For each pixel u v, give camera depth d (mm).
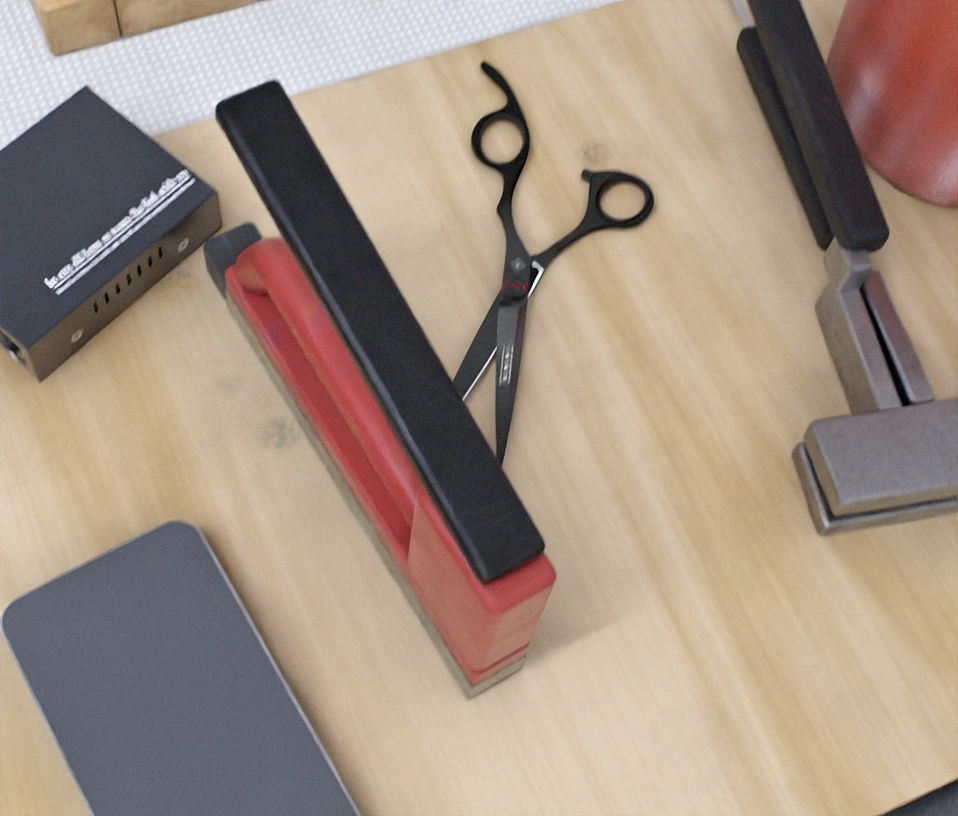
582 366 539
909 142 561
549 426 527
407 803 462
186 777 444
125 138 534
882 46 542
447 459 396
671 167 584
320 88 586
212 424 515
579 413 530
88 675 455
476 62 599
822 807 473
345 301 402
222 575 474
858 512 510
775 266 567
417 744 470
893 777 480
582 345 543
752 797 473
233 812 441
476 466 397
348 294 403
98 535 492
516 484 515
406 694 477
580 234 561
